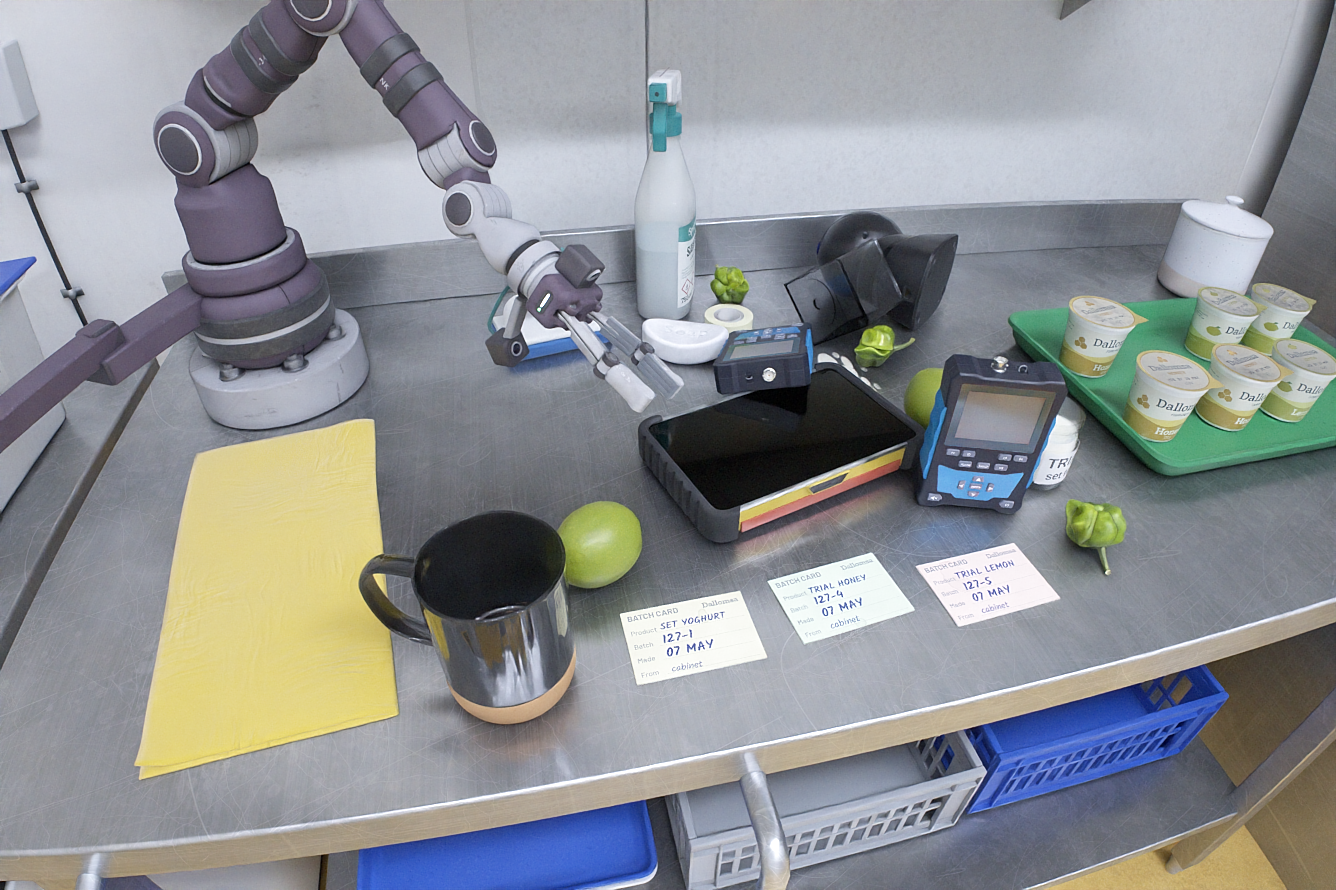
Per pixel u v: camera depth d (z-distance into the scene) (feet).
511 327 1.895
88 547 1.835
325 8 1.556
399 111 1.704
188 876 2.452
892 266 2.622
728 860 3.018
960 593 1.759
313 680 1.541
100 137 2.449
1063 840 3.321
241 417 2.207
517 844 3.251
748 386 2.193
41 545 1.975
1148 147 3.432
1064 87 3.152
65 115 2.365
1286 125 3.497
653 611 1.708
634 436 2.235
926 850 3.309
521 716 1.429
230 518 1.922
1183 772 3.564
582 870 3.169
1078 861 3.238
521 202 2.993
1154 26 3.035
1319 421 2.340
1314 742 2.924
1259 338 2.644
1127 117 3.305
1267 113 3.430
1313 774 3.598
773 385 2.177
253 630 1.638
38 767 1.345
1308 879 3.598
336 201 2.821
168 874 2.325
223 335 2.087
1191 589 1.770
